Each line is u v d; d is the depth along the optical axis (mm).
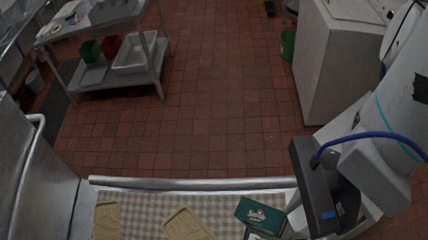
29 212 552
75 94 2519
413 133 159
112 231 751
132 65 2066
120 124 2182
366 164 192
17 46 2134
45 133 2233
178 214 775
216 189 810
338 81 1539
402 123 167
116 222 771
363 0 1413
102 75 2254
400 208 181
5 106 485
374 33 1198
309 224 255
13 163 510
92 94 2472
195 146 1972
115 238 736
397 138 159
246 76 2357
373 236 1361
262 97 2189
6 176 472
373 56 1333
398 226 1345
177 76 2455
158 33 2965
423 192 1431
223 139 1983
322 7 1368
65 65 2910
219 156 1900
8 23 2252
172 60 2611
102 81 2202
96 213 788
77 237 740
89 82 2225
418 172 1544
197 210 782
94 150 2044
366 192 204
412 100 154
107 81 2190
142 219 776
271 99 2166
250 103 2163
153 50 2307
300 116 2031
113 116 2249
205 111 2163
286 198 773
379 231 1369
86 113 2319
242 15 3007
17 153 533
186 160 1908
